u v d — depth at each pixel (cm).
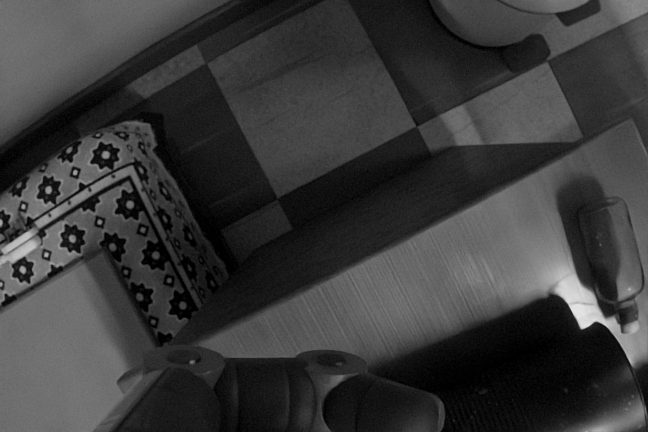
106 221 79.3
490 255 44.6
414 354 45.8
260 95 117.5
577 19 79.1
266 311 45.9
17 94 89.8
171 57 116.2
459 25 104.8
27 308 80.2
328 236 79.0
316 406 9.8
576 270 44.5
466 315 45.3
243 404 9.4
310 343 46.0
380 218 70.1
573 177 43.6
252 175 119.7
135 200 80.4
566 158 43.4
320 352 10.7
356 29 115.1
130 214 79.8
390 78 116.1
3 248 76.0
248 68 116.9
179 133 119.1
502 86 115.3
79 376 81.0
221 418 9.3
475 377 41.6
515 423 36.8
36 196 79.3
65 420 82.1
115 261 80.0
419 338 45.6
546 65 114.3
